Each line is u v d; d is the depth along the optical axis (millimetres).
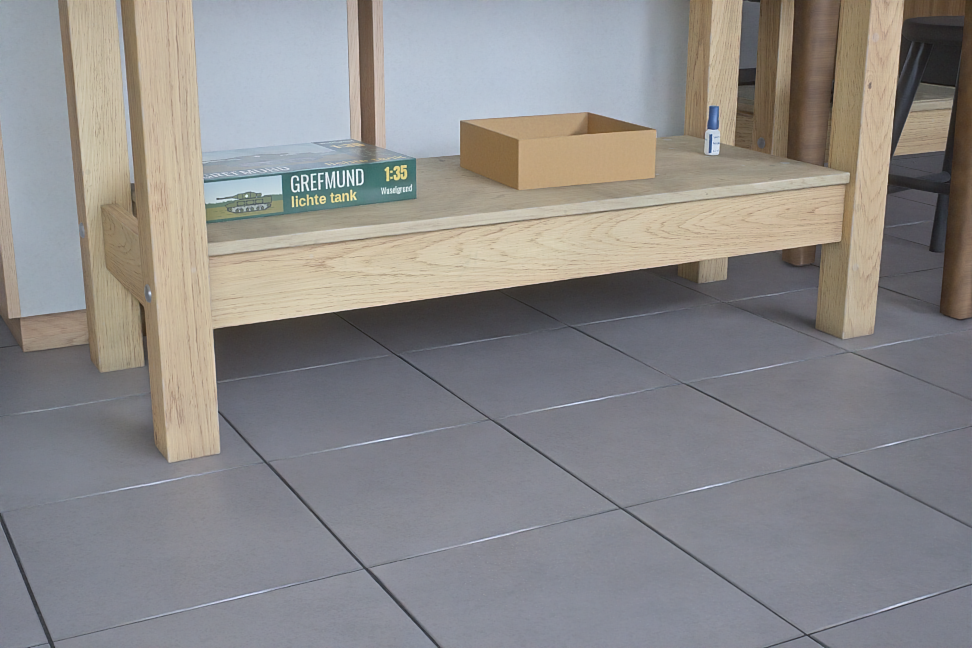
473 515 1418
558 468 1540
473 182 1870
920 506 1441
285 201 1659
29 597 1245
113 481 1503
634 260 1815
